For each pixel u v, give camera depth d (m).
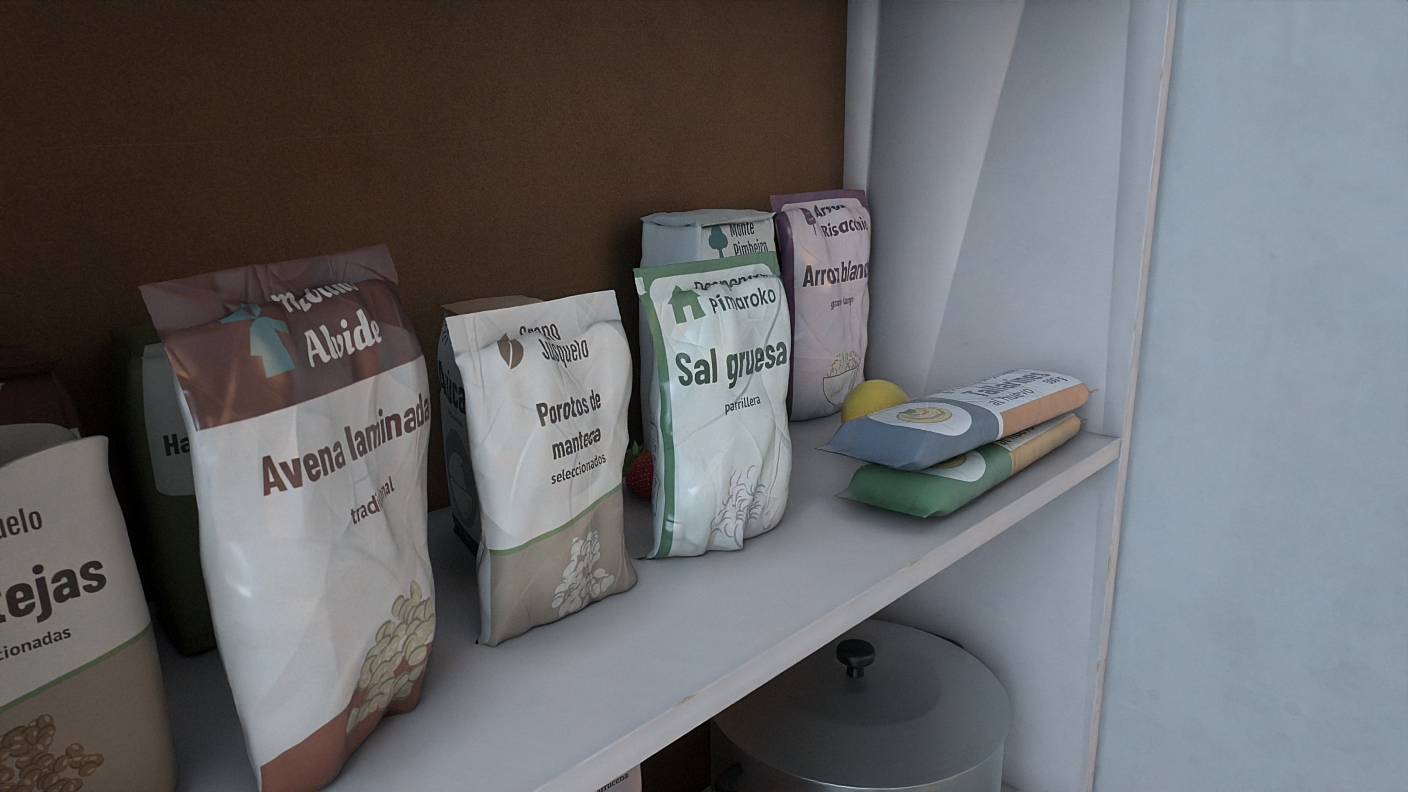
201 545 0.337
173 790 0.364
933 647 0.883
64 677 0.324
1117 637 0.898
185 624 0.466
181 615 0.464
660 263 0.705
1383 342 0.708
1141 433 0.845
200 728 0.414
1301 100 0.714
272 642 0.344
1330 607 0.767
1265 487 0.783
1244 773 0.840
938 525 0.623
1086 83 0.764
